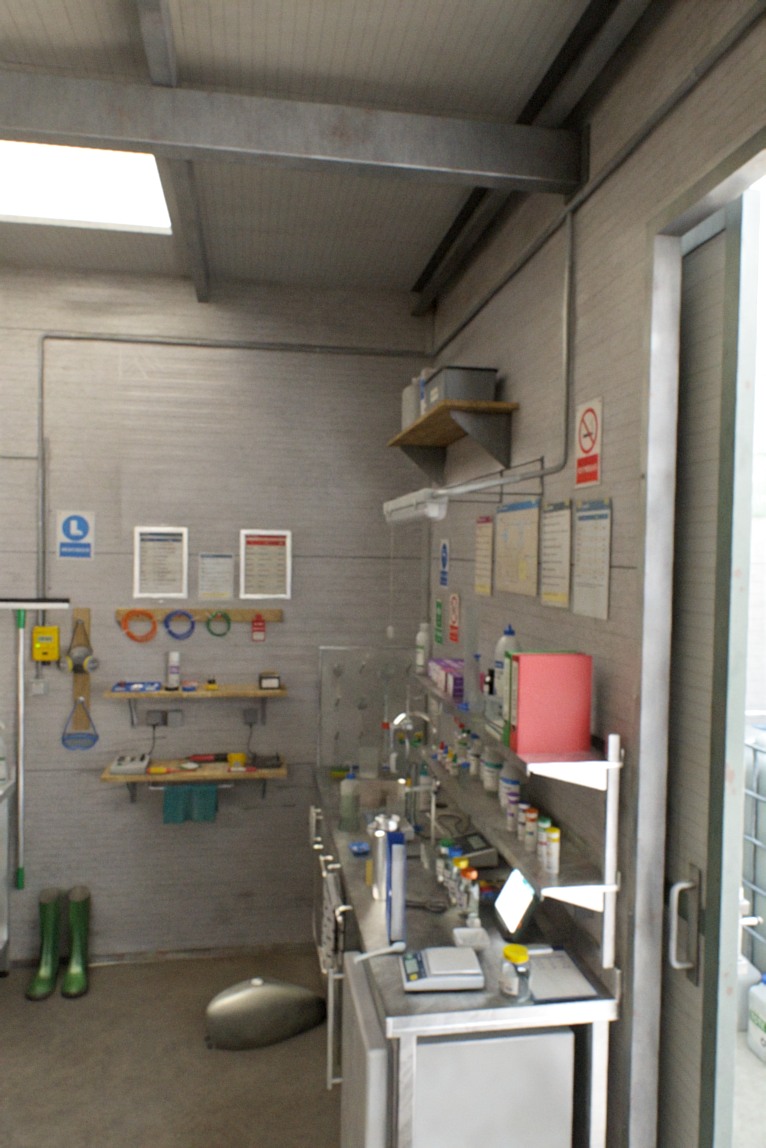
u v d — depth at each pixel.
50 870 3.748
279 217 3.082
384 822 2.424
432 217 3.058
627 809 1.896
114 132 1.991
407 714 3.148
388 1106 1.882
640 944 1.848
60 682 3.726
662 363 1.807
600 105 2.088
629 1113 1.865
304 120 2.064
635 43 1.899
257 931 3.914
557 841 1.962
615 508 1.976
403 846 2.256
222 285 3.781
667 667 1.835
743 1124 2.785
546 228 2.462
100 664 3.752
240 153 2.056
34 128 1.960
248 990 3.198
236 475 3.822
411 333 3.934
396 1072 1.870
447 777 2.789
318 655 3.916
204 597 3.814
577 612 2.183
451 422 3.004
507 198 2.844
